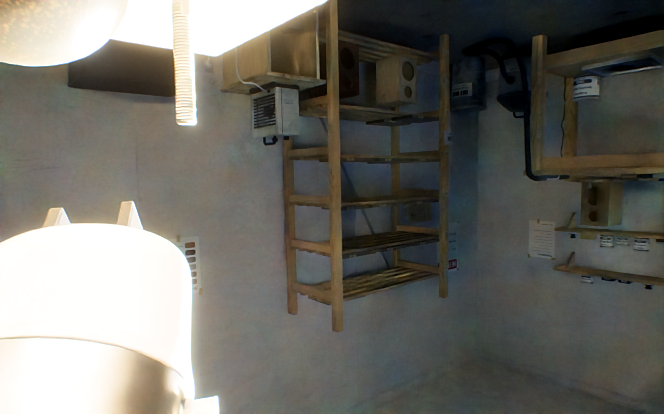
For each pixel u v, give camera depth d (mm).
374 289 2573
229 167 2376
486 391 3371
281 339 2658
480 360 3932
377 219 3137
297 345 2738
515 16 2482
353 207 2368
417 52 2684
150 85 2056
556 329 3501
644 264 3010
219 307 2383
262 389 2589
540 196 3523
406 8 2330
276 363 2644
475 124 3867
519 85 3156
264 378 2594
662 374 2974
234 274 2431
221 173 2348
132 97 2042
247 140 2437
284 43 2353
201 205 2286
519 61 2749
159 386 113
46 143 1834
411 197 2845
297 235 2692
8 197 1760
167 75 1837
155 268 145
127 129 2035
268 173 2536
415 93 2820
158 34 343
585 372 3355
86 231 145
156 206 2139
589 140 3218
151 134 2105
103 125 1969
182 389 124
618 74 2908
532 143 2919
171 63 1847
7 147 1750
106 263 137
